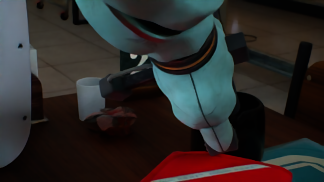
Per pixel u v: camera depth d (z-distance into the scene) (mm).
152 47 361
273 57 3571
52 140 758
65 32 4736
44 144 745
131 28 339
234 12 5739
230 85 475
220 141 525
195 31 382
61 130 792
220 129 507
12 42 627
